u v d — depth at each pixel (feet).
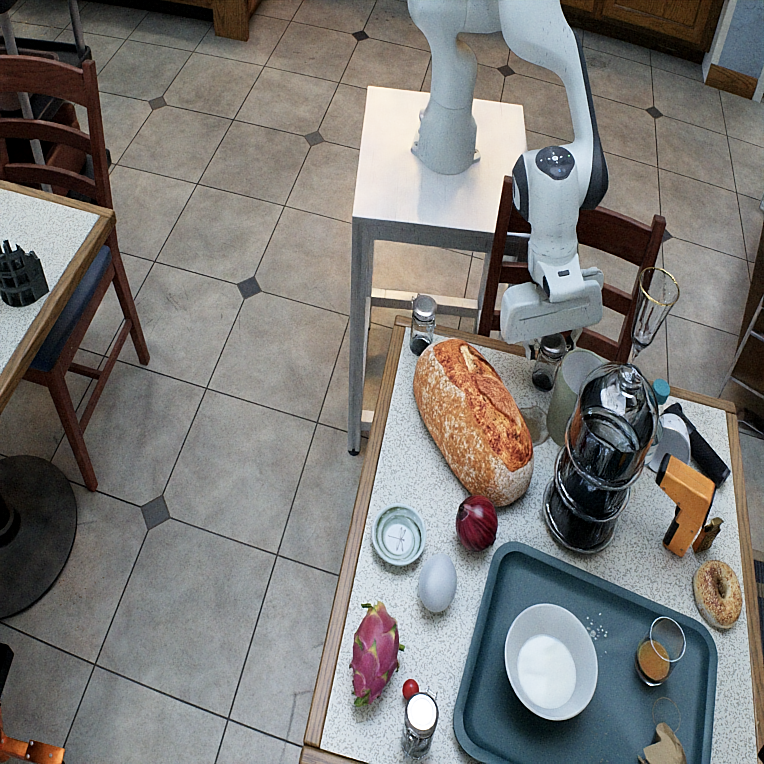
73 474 6.895
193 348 7.873
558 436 4.329
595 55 12.100
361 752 3.323
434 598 3.600
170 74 10.825
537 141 10.494
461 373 4.153
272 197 9.349
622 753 3.378
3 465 6.796
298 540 6.713
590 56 12.063
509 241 5.478
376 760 3.308
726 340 8.570
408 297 7.868
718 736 3.453
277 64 11.138
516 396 4.554
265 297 8.365
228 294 8.350
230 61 11.113
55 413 7.267
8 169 6.290
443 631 3.680
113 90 10.518
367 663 3.326
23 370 4.464
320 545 6.703
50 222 5.135
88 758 5.488
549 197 3.793
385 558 3.793
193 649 6.067
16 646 5.915
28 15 11.731
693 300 8.907
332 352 7.984
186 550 6.564
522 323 4.255
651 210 9.835
